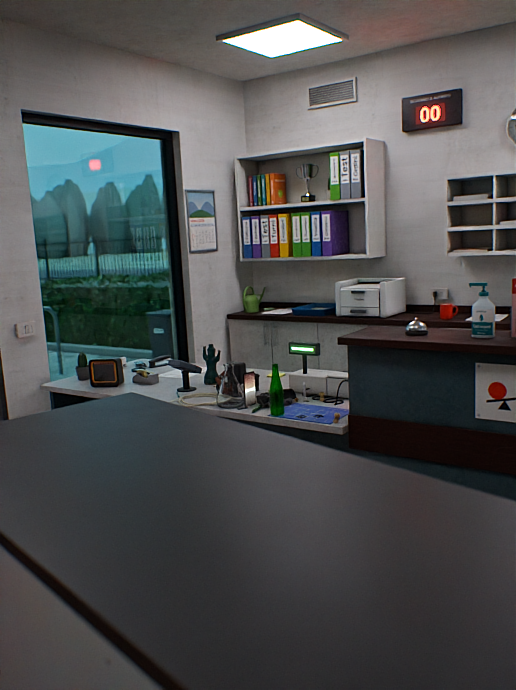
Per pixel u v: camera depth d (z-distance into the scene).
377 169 4.532
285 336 4.842
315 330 4.685
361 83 4.625
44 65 3.687
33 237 3.689
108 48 4.057
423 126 4.377
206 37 3.979
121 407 1.770
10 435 1.564
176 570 0.887
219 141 4.991
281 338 4.866
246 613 0.778
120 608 0.803
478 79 4.175
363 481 1.163
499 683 0.637
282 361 4.896
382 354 2.483
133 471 1.276
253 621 0.761
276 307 5.332
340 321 4.533
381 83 4.542
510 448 2.252
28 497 1.173
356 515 1.027
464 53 4.197
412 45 4.377
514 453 2.247
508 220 4.205
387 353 2.470
